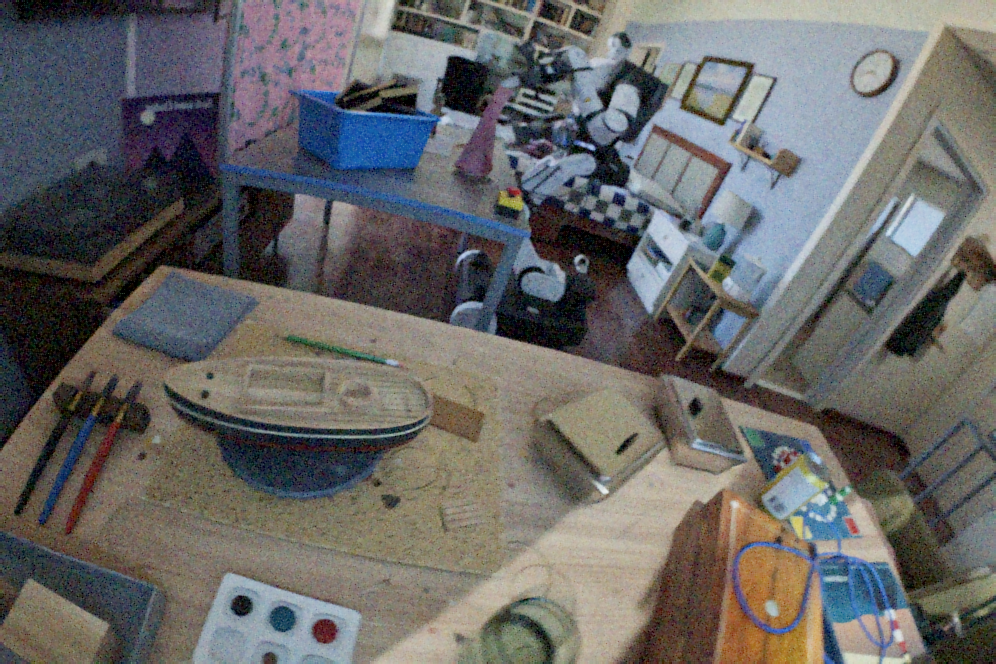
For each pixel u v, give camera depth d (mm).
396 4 4265
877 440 2934
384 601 348
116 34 799
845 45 1518
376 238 2407
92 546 279
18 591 222
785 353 3415
